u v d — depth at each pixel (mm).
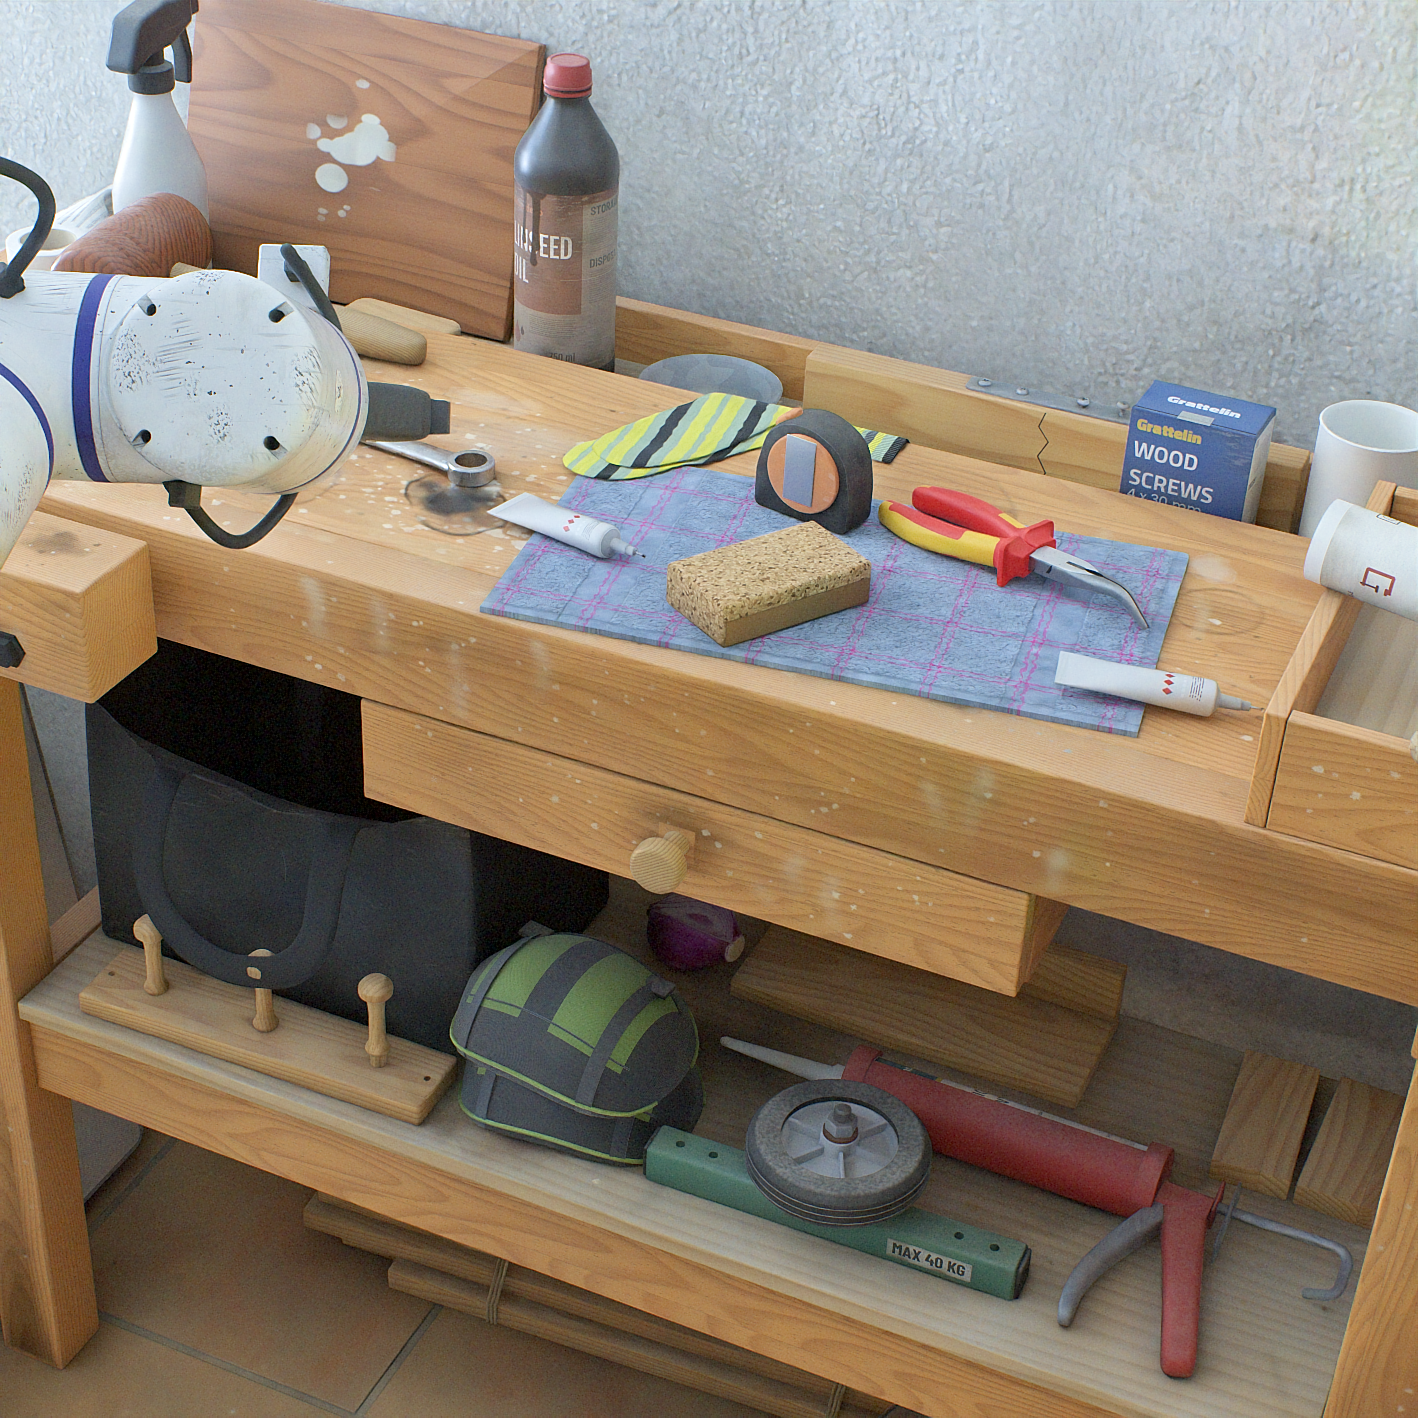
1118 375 1801
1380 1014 1979
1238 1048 2053
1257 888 1366
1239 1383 1624
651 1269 1755
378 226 1944
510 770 1556
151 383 1149
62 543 1552
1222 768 1397
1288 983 2000
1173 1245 1680
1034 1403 1662
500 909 1818
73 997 1896
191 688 1968
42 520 1576
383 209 1938
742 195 1861
